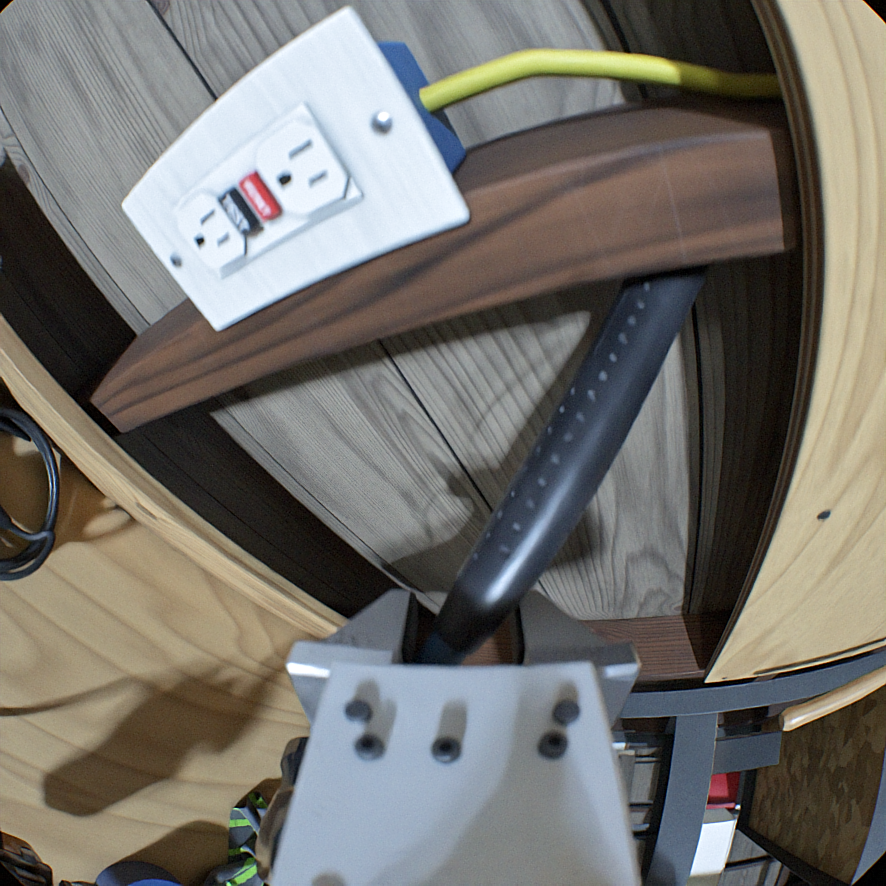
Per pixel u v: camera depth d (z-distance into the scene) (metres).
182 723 0.320
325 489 0.438
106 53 0.121
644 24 0.101
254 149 0.098
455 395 0.295
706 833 0.348
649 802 1.728
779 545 0.165
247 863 0.286
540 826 0.053
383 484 0.404
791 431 0.128
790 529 0.154
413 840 0.052
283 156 0.098
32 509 0.243
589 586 0.490
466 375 0.279
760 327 0.195
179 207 0.116
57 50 0.105
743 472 0.284
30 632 0.214
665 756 1.178
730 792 1.005
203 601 0.385
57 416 0.216
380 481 0.401
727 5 0.076
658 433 0.277
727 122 0.078
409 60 0.111
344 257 0.125
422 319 0.143
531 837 0.051
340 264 0.128
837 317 0.080
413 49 0.134
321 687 0.108
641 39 0.108
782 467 0.144
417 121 0.089
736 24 0.082
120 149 0.179
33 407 0.220
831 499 0.132
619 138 0.094
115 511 0.318
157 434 0.443
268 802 0.370
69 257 0.254
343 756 0.069
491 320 0.242
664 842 0.329
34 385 0.199
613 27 0.109
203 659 0.367
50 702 0.206
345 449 0.373
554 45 0.121
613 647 0.108
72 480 0.283
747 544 0.357
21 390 0.206
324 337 0.158
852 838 0.176
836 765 0.387
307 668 0.106
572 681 0.085
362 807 0.058
